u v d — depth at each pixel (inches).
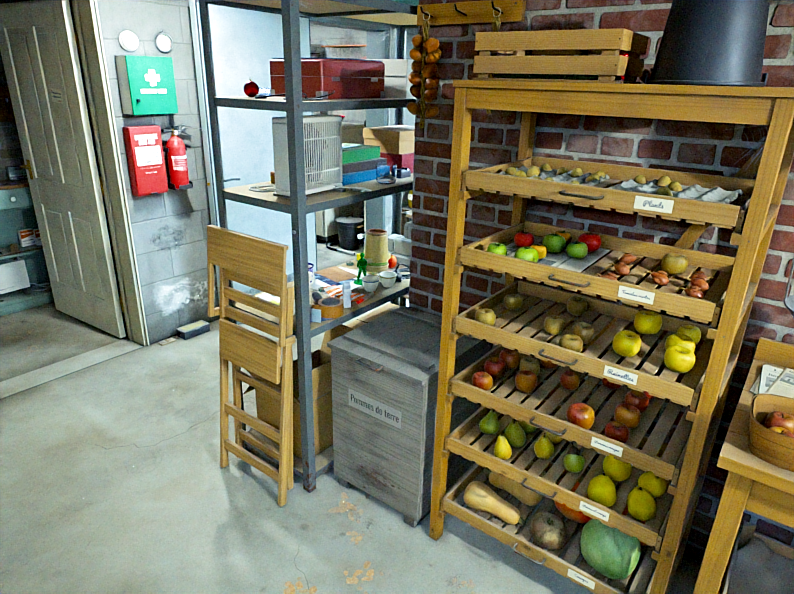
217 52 127.93
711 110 46.64
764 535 68.03
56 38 120.17
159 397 117.66
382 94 89.44
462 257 66.22
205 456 99.87
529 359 77.19
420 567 78.21
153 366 129.99
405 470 81.98
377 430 83.41
